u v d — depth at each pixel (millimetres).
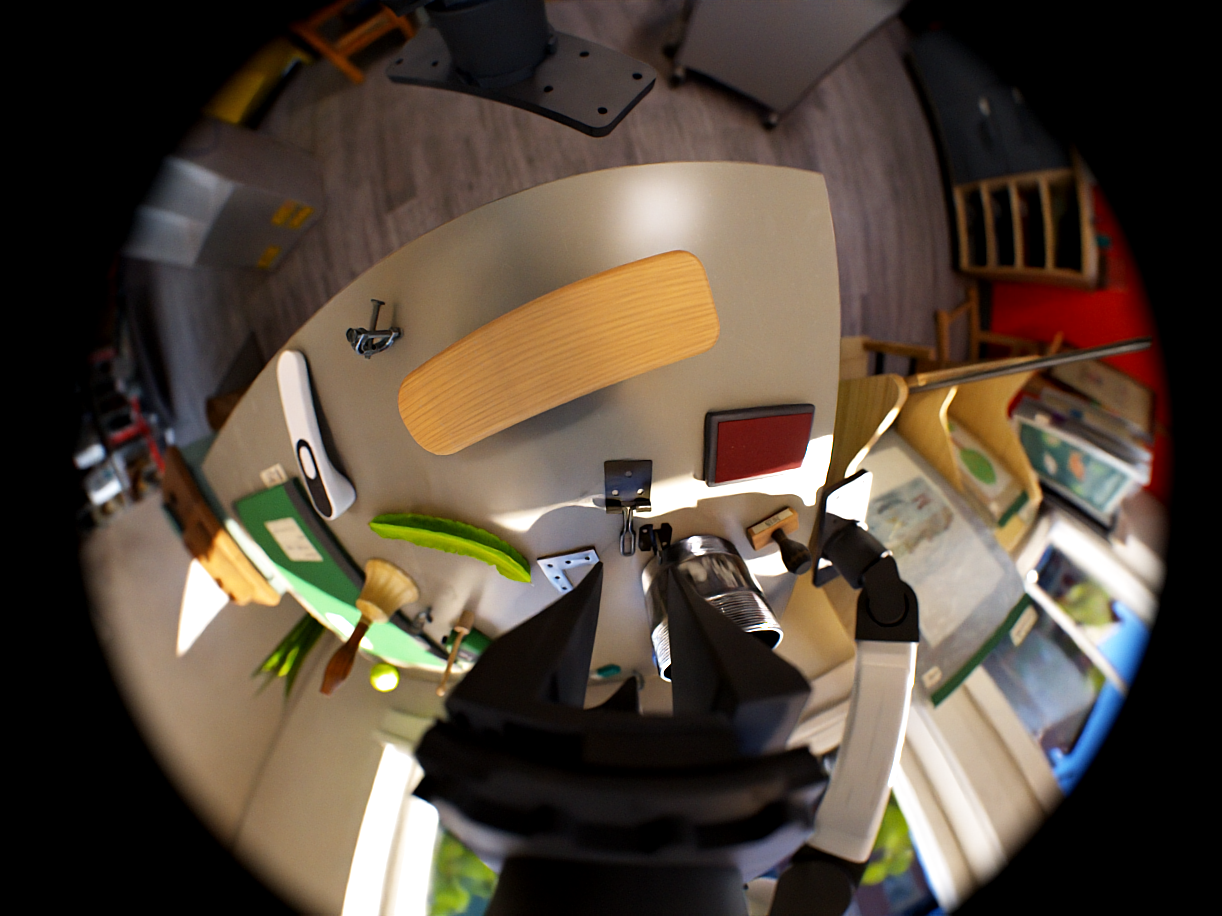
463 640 267
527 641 56
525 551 229
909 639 123
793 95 265
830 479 331
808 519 244
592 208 113
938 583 242
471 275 124
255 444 143
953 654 162
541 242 121
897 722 90
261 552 222
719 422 172
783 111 342
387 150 361
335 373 135
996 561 200
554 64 52
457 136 407
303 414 125
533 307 91
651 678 458
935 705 133
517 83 57
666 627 176
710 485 197
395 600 221
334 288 572
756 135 465
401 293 121
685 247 128
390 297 120
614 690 448
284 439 149
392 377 146
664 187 109
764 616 156
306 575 233
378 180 417
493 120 400
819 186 101
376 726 338
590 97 69
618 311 95
